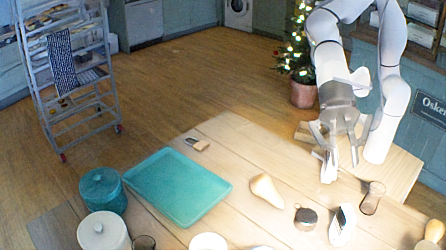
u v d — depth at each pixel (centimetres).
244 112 271.6
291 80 266.8
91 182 75.8
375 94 199.7
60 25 297.1
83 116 266.6
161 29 414.2
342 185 88.8
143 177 91.3
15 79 278.7
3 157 213.1
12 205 170.5
